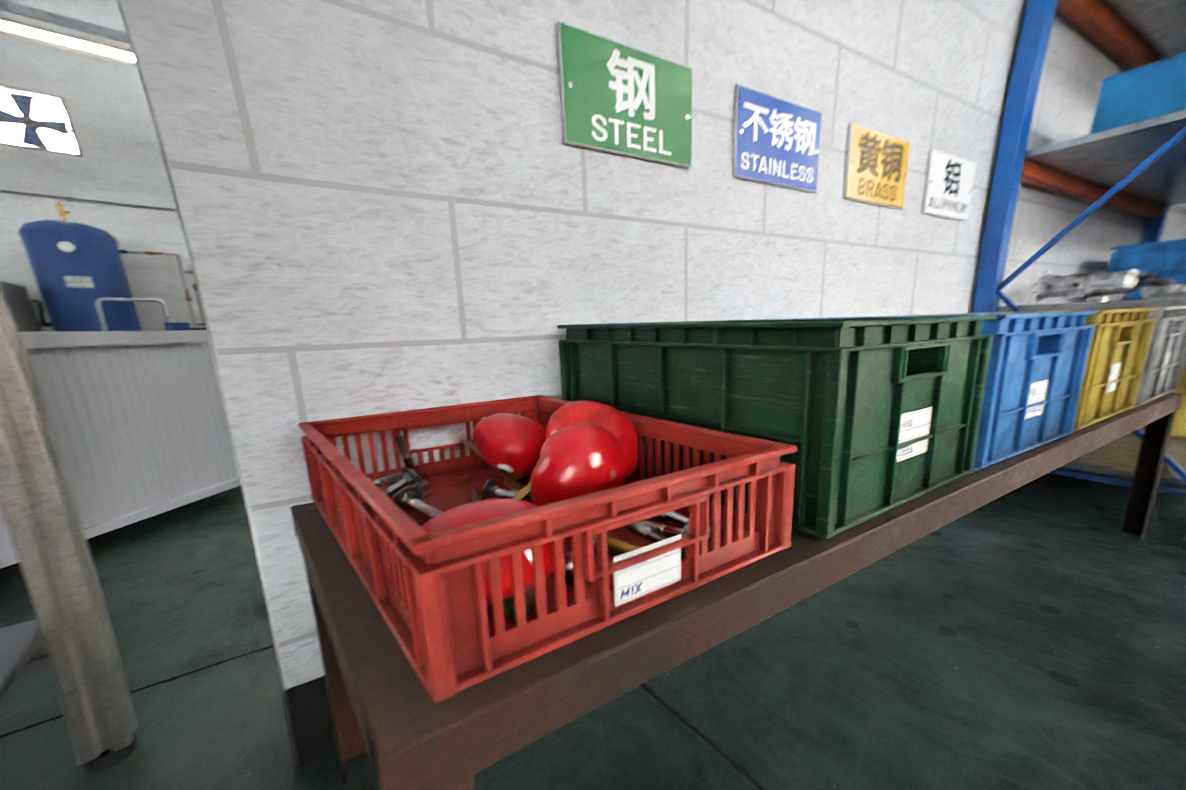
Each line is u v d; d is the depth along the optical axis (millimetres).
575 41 707
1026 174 1481
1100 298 1411
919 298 1386
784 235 1033
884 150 1158
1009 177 1434
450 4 623
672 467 614
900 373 483
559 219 750
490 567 284
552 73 706
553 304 769
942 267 1427
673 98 814
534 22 681
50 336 1235
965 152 1380
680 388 580
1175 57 1269
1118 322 874
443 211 657
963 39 1268
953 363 564
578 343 727
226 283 547
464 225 675
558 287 769
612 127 762
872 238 1211
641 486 330
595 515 321
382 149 607
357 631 351
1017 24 1396
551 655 320
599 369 697
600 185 778
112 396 1373
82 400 1313
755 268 1003
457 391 710
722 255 947
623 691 339
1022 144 1422
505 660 295
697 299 931
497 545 284
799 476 468
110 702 689
